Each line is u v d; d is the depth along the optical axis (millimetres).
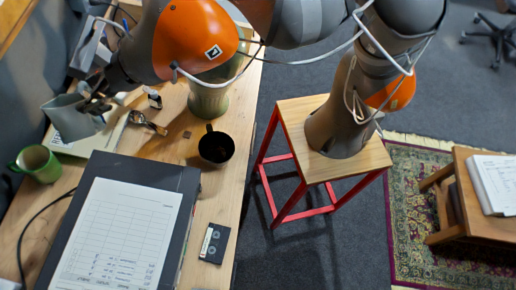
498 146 2339
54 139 961
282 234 1821
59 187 921
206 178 997
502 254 1950
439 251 1901
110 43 1181
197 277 866
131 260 751
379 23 612
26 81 889
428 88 2504
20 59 849
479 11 3060
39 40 912
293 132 1310
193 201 839
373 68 839
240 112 1125
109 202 804
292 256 1774
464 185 1645
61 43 1022
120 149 1000
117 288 721
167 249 774
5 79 808
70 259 734
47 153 909
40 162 936
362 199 1991
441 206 1872
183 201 832
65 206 900
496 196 1561
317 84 2361
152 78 572
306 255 1787
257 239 1788
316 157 1272
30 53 884
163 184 845
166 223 801
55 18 968
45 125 1016
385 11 587
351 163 1283
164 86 1129
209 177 1000
